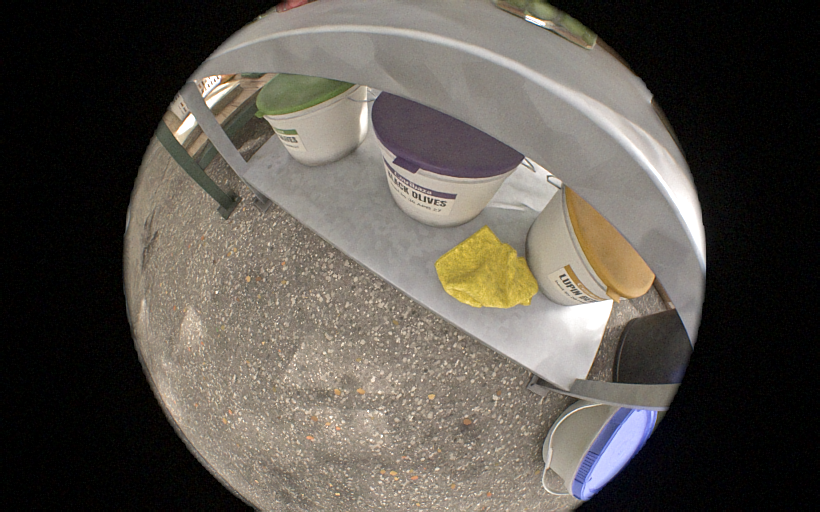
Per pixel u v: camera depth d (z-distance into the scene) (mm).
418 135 287
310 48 59
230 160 423
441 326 568
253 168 498
